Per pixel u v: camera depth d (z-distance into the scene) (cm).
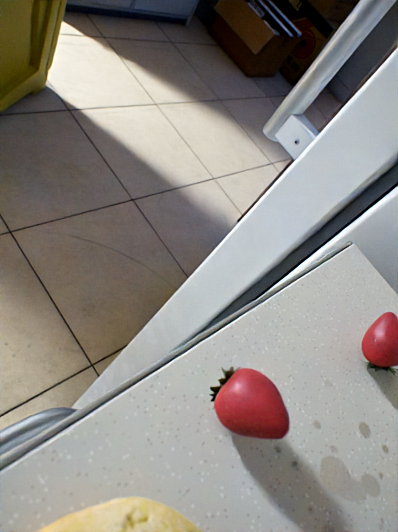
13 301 108.3
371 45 276.6
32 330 106.6
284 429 14.0
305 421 17.5
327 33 250.3
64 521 11.1
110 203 142.9
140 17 224.0
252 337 18.6
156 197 155.4
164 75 205.8
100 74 180.8
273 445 16.2
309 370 19.2
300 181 31.3
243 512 14.2
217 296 41.7
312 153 29.9
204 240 155.1
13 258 114.9
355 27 28.2
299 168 31.0
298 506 15.3
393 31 265.4
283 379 18.2
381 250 28.7
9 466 11.8
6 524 11.0
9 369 99.0
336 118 28.0
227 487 14.4
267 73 260.2
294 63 269.8
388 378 21.5
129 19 219.8
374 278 26.1
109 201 143.2
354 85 291.8
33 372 101.2
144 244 140.1
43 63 144.5
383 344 19.7
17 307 108.0
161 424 14.5
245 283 38.5
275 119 34.5
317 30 253.5
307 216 31.8
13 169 131.2
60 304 114.1
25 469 11.9
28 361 102.0
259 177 196.5
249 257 37.2
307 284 22.6
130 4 210.4
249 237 36.4
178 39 234.2
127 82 187.3
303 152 30.5
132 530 11.3
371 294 24.9
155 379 15.3
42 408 97.8
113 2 203.5
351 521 16.0
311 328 20.8
